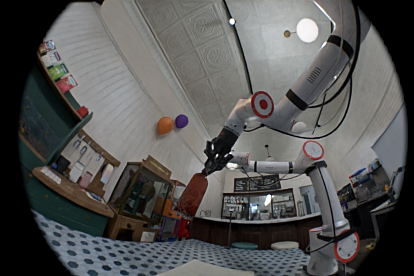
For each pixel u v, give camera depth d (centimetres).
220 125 270.7
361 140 98.7
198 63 162.2
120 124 92.3
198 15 96.9
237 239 116.7
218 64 159.8
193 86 199.4
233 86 187.9
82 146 49.9
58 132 28.2
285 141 273.5
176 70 175.2
